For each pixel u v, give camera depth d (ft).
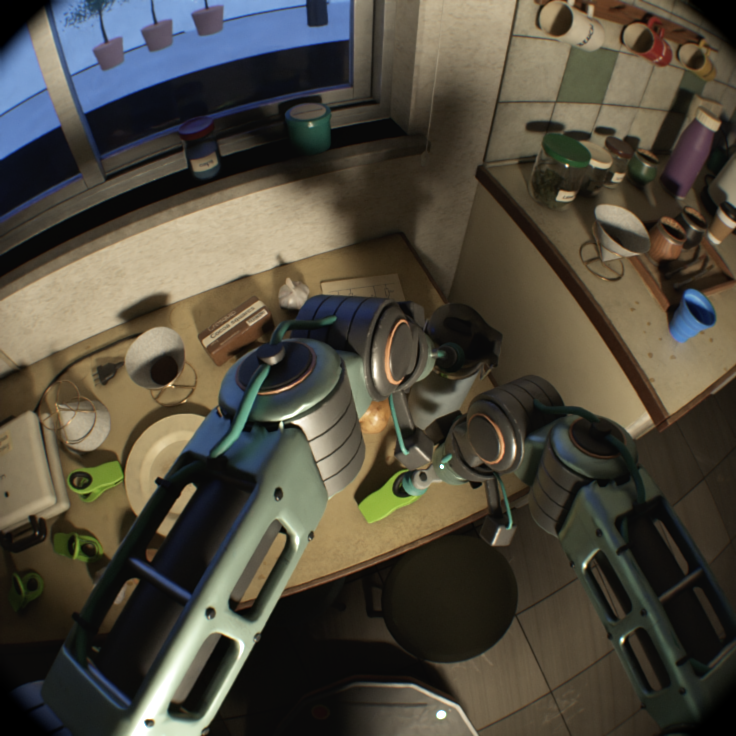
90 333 2.566
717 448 4.834
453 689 3.563
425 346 1.174
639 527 0.775
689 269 2.369
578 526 0.853
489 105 2.293
